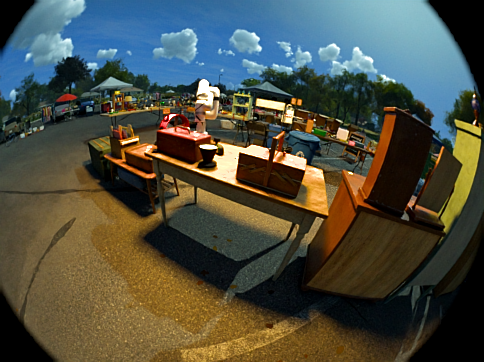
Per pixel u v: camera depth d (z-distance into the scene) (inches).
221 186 35.78
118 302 25.73
